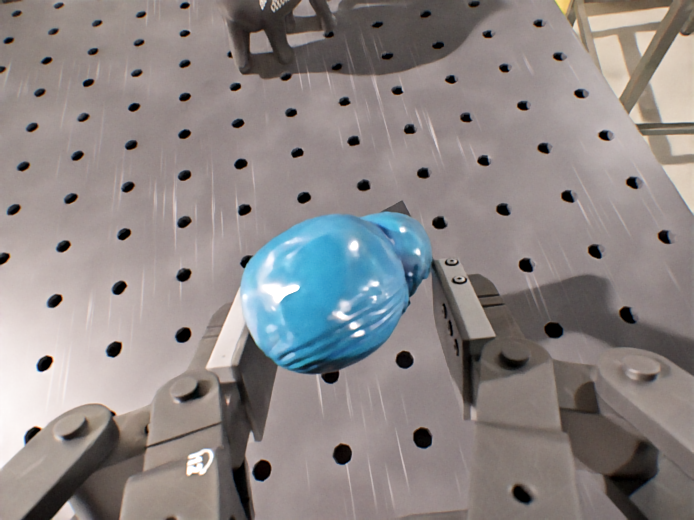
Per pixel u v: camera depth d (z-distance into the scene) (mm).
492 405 71
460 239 341
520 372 76
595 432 75
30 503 66
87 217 387
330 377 314
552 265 324
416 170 375
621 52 1575
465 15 460
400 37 455
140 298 345
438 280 111
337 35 466
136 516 56
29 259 372
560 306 309
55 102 460
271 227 363
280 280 66
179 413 78
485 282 112
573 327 302
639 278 313
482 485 54
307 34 471
